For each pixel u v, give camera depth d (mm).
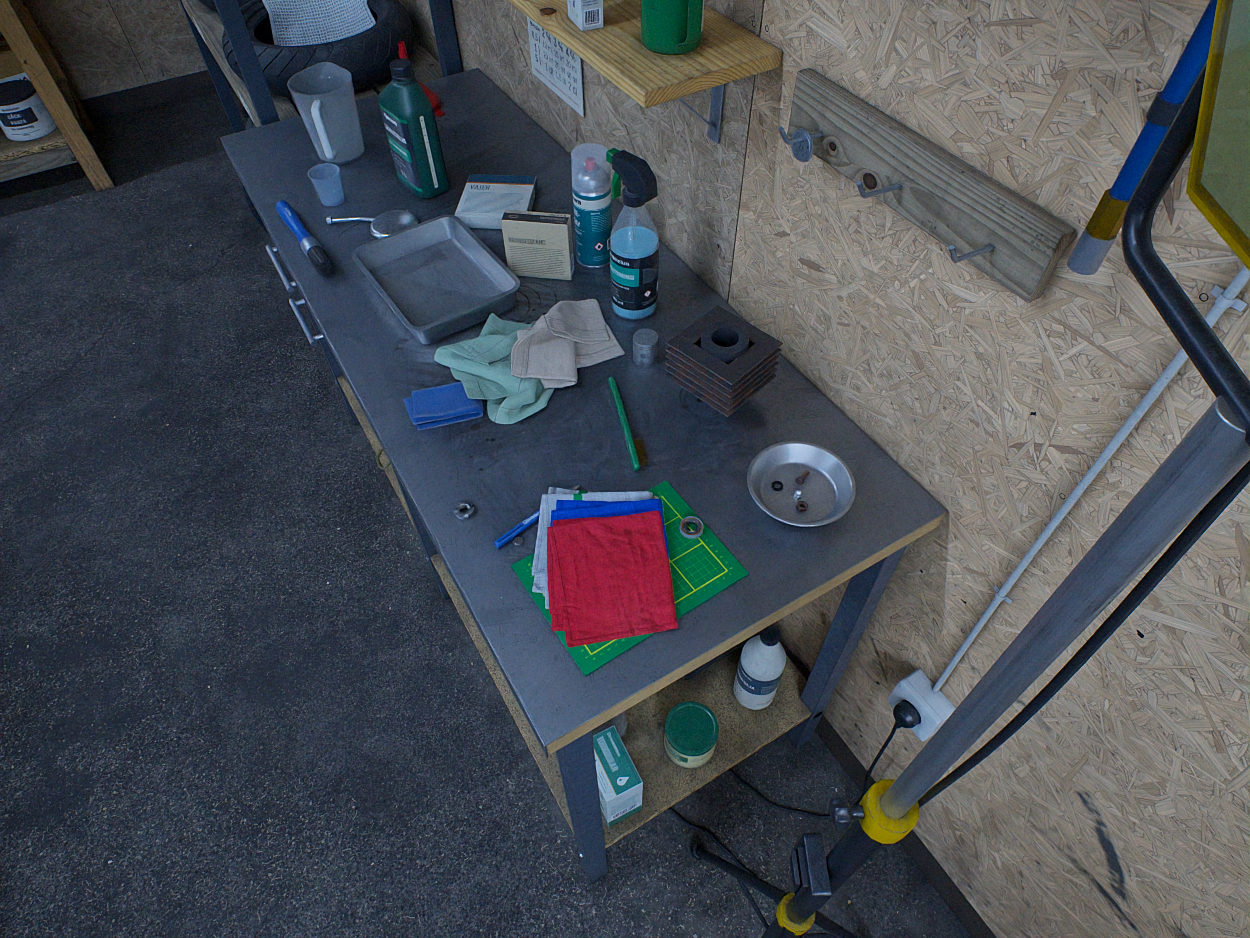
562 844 1595
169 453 2261
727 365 1056
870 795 722
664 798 1458
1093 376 765
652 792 1465
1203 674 796
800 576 971
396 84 1353
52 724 1763
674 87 902
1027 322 806
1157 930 1017
